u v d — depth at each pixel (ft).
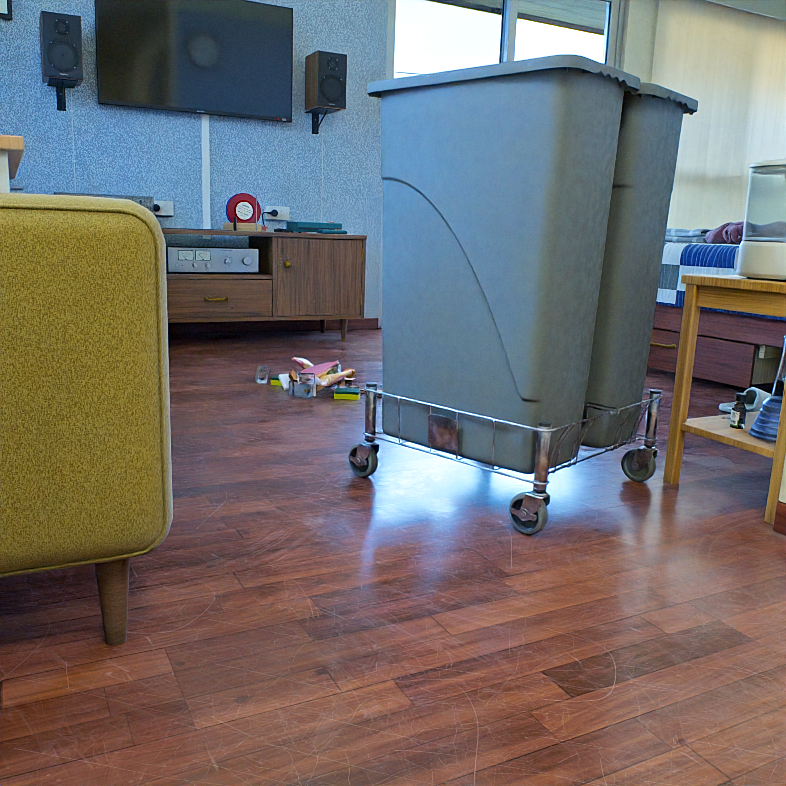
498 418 4.914
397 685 3.189
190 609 3.756
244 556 4.387
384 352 5.556
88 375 2.948
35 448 2.911
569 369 4.867
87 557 3.136
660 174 5.251
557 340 4.706
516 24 15.082
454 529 4.906
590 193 4.618
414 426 5.432
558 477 6.050
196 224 12.918
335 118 13.630
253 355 11.274
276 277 12.168
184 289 11.548
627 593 4.097
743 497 5.725
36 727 2.829
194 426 7.180
